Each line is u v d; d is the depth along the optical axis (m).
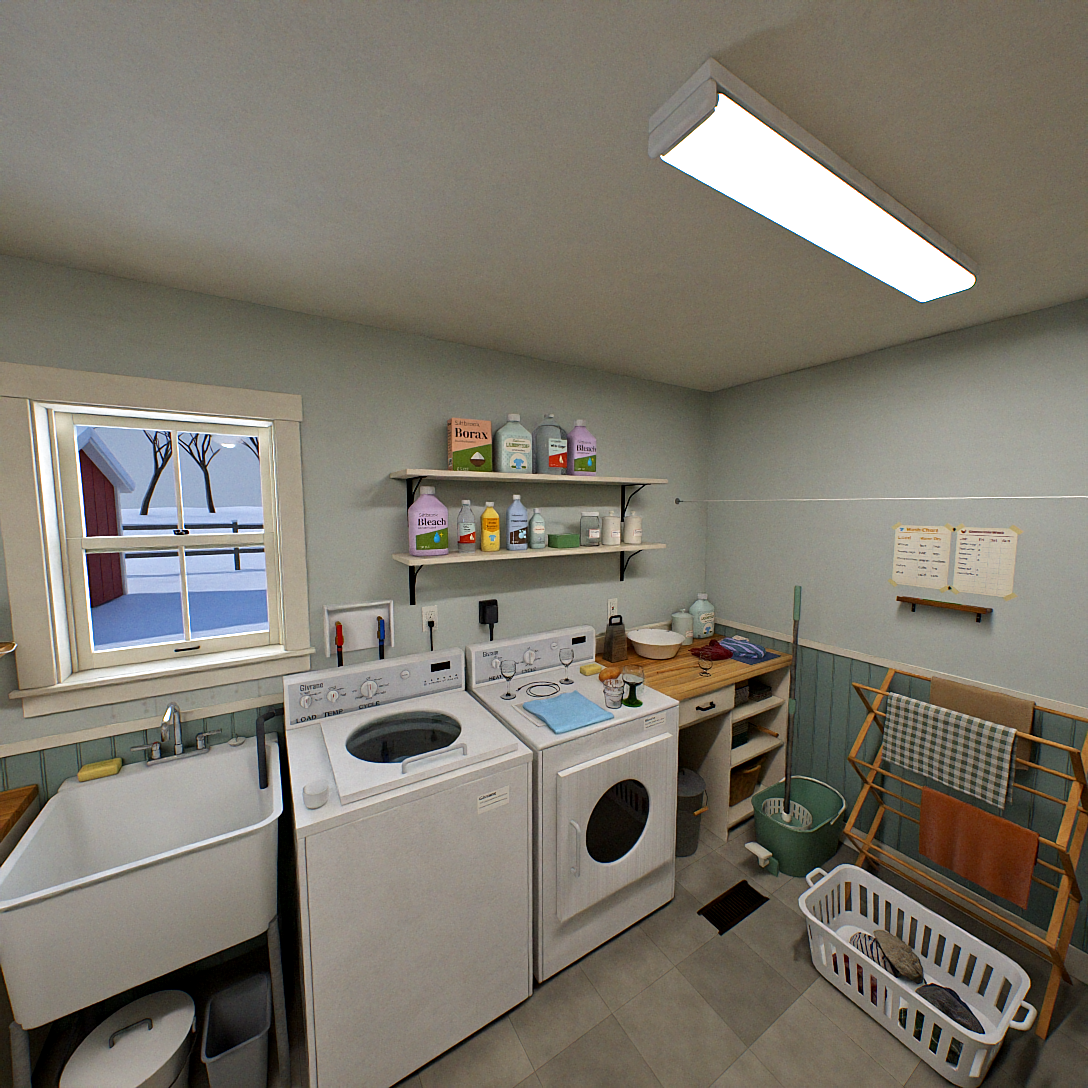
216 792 1.595
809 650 2.460
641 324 1.821
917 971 1.645
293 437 1.710
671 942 1.817
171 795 1.530
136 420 1.599
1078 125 0.867
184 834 1.551
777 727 2.614
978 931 1.863
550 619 2.400
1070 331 1.622
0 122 0.860
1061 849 1.421
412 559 1.743
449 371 2.018
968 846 1.597
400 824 1.294
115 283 1.438
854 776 2.299
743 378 2.597
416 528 1.823
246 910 1.257
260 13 0.669
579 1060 1.431
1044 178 1.008
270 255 1.318
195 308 1.545
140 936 1.137
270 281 1.471
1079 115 0.845
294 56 0.734
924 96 0.806
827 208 1.003
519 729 1.667
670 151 0.845
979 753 1.568
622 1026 1.524
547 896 1.618
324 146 0.918
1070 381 1.628
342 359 1.791
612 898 1.788
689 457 2.857
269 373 1.669
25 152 0.933
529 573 2.312
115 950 1.114
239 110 0.834
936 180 1.014
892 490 2.102
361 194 1.059
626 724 1.755
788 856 2.123
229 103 0.819
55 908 1.045
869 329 1.874
